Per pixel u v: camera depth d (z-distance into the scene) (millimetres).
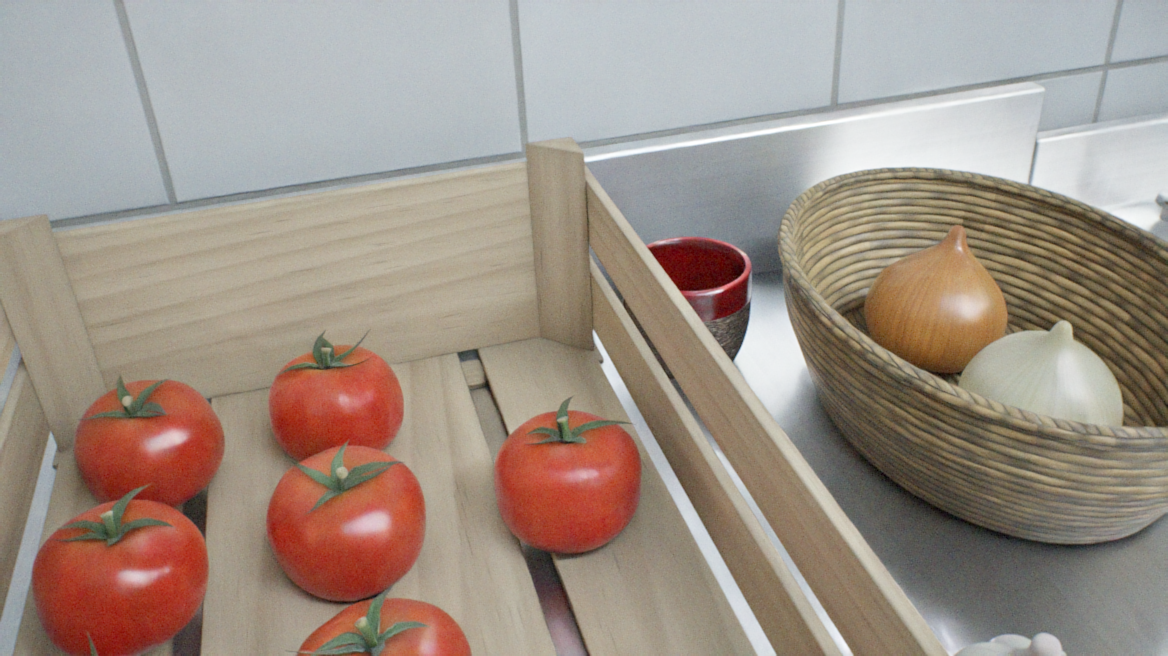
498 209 571
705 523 451
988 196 610
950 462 450
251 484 517
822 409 563
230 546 479
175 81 553
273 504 436
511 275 593
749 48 631
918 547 472
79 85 541
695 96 637
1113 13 688
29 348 515
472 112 604
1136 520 443
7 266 496
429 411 562
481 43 586
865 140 663
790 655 377
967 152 689
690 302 557
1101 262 566
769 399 573
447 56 584
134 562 405
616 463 447
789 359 606
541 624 431
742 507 408
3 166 550
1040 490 430
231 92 563
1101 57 702
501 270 590
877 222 634
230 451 540
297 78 569
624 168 628
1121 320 555
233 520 495
